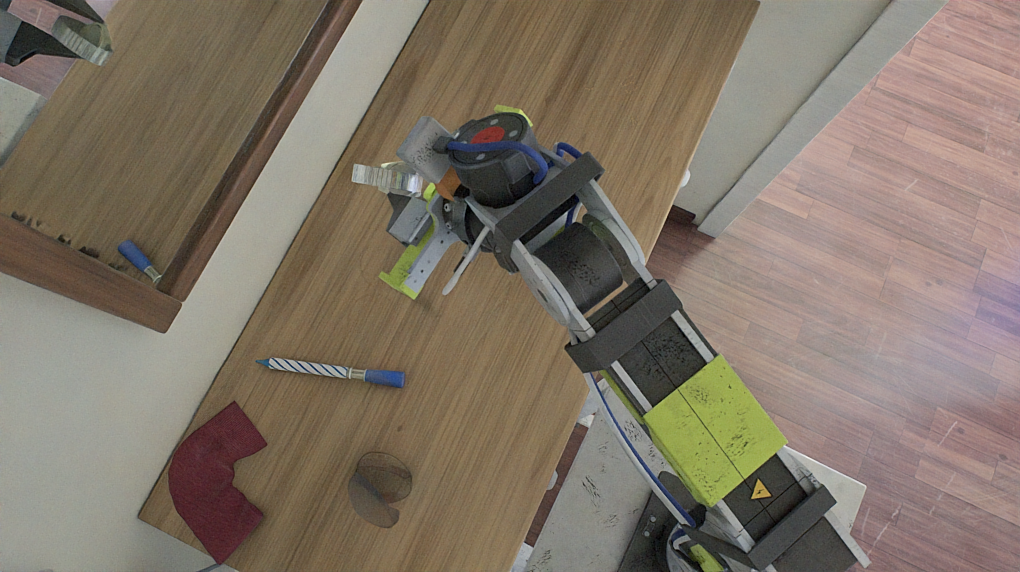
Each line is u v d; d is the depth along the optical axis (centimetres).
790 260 193.8
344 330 98.0
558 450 94.3
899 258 194.0
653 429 48.9
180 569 116.5
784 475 49.7
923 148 201.6
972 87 206.1
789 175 199.6
